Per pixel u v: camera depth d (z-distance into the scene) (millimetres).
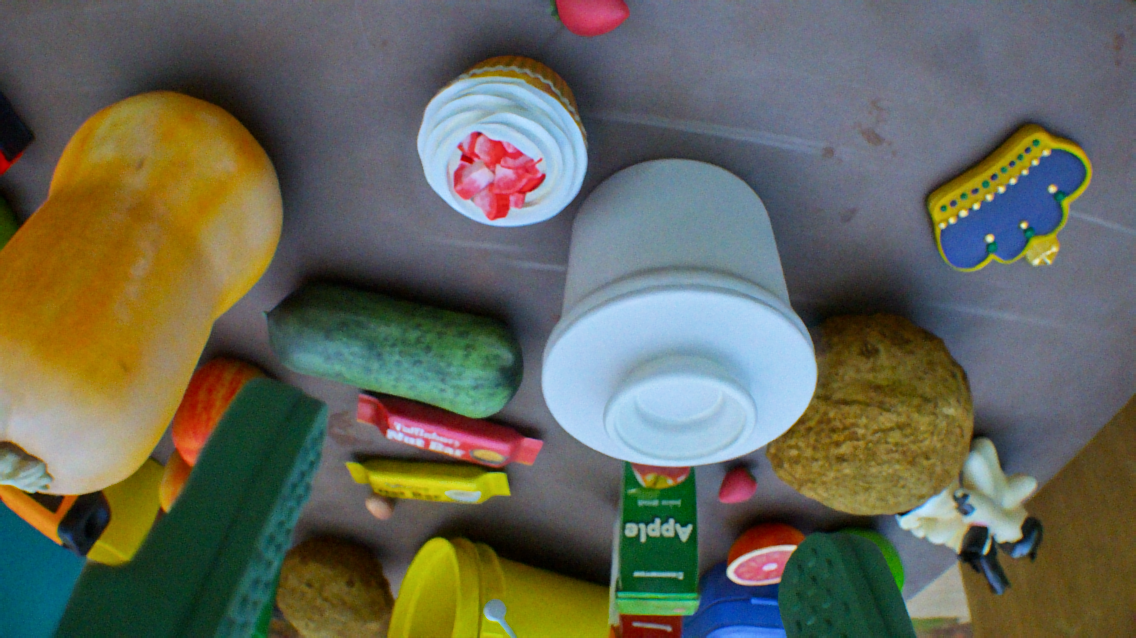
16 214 335
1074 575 542
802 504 487
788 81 249
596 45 248
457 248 331
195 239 230
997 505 373
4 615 455
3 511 489
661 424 261
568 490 496
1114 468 516
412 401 424
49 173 310
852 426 281
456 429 420
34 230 187
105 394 179
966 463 376
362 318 328
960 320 333
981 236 280
